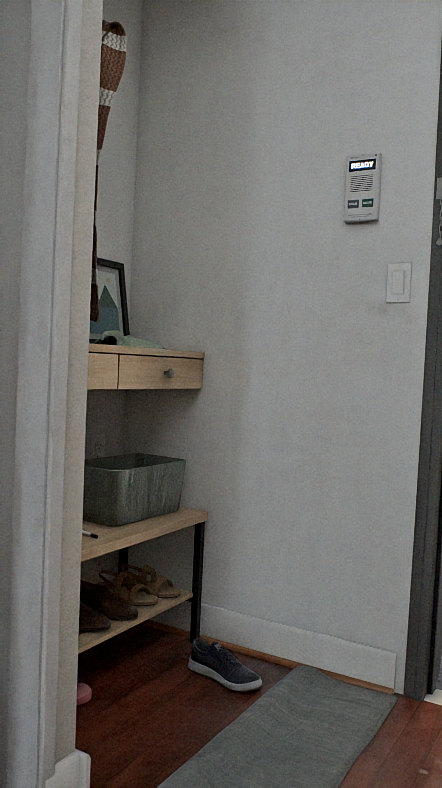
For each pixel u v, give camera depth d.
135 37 2.375
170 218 2.349
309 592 2.105
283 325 2.136
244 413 2.212
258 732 1.682
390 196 1.955
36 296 1.272
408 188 1.928
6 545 1.373
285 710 1.809
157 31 2.366
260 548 2.190
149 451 2.411
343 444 2.041
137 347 1.965
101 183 2.273
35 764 1.296
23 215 1.287
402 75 1.931
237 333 2.221
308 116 2.081
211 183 2.263
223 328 2.248
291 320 2.122
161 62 2.359
